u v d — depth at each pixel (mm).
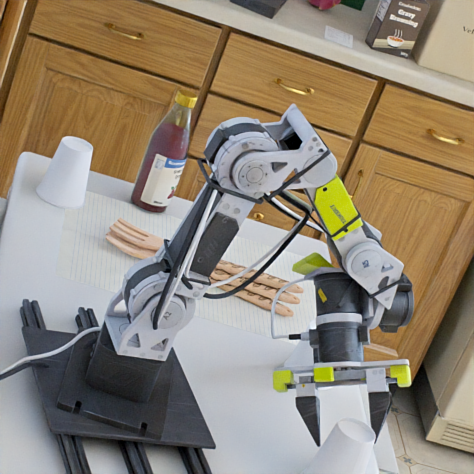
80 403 1604
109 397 1631
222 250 1584
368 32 3407
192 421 1665
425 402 3674
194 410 1688
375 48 3280
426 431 3607
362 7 3604
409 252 3475
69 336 1736
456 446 3610
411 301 1715
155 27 3182
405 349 3599
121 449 1604
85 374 1656
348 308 1683
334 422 1832
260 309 2040
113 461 1585
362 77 3260
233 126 1551
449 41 3285
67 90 3242
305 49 3208
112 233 2045
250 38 3208
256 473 1665
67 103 3256
